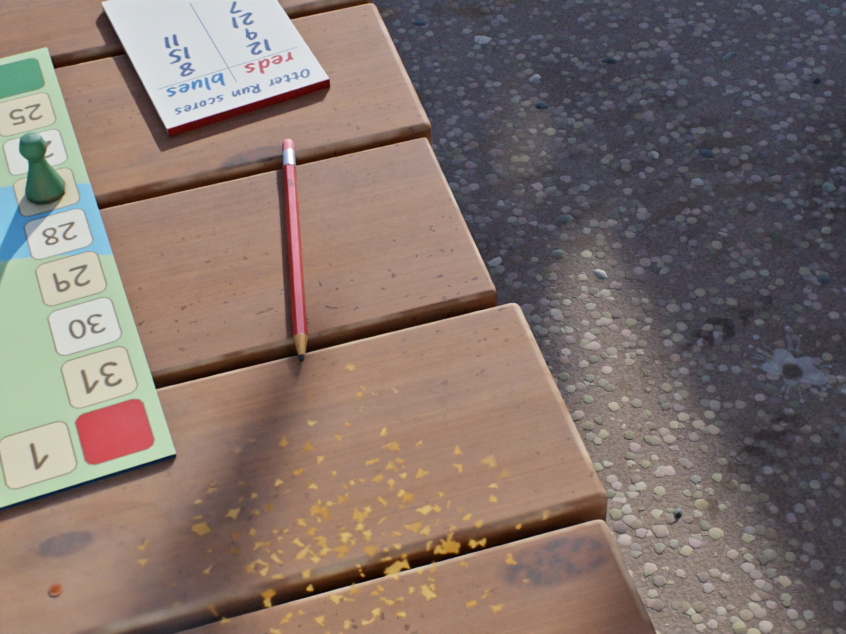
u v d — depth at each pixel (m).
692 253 1.874
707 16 2.213
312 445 0.744
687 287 1.834
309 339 0.797
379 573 0.704
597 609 0.671
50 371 0.783
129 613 0.682
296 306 0.801
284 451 0.742
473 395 0.761
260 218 0.861
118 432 0.752
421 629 0.669
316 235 0.849
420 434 0.745
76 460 0.741
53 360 0.788
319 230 0.851
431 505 0.715
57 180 0.873
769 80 2.102
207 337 0.799
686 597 1.532
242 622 0.676
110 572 0.698
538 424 0.746
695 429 1.681
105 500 0.727
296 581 0.692
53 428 0.756
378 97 0.932
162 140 0.914
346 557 0.697
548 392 0.760
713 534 1.583
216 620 0.694
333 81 0.946
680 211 1.927
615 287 1.840
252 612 0.681
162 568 0.698
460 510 0.712
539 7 2.251
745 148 2.005
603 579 0.682
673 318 1.799
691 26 2.198
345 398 0.764
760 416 1.689
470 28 2.223
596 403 1.715
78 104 0.943
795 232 1.890
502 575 0.686
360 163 0.890
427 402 0.759
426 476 0.727
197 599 0.686
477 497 0.717
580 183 1.974
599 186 1.968
